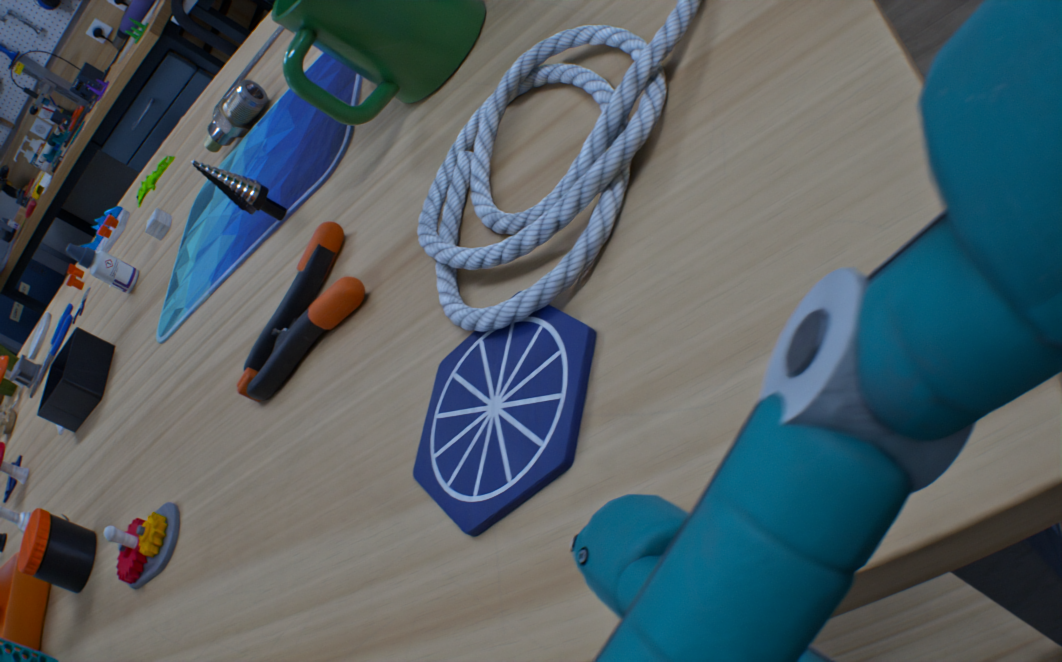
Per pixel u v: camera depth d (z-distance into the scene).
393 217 0.449
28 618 0.656
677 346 0.266
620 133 0.320
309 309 0.438
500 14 0.463
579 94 0.368
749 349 0.244
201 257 0.684
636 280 0.293
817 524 0.058
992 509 0.170
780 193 0.259
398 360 0.385
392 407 0.373
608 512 0.165
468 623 0.282
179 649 0.438
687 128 0.305
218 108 0.733
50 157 3.015
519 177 0.375
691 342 0.263
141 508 0.568
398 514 0.337
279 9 0.464
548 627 0.256
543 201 0.333
